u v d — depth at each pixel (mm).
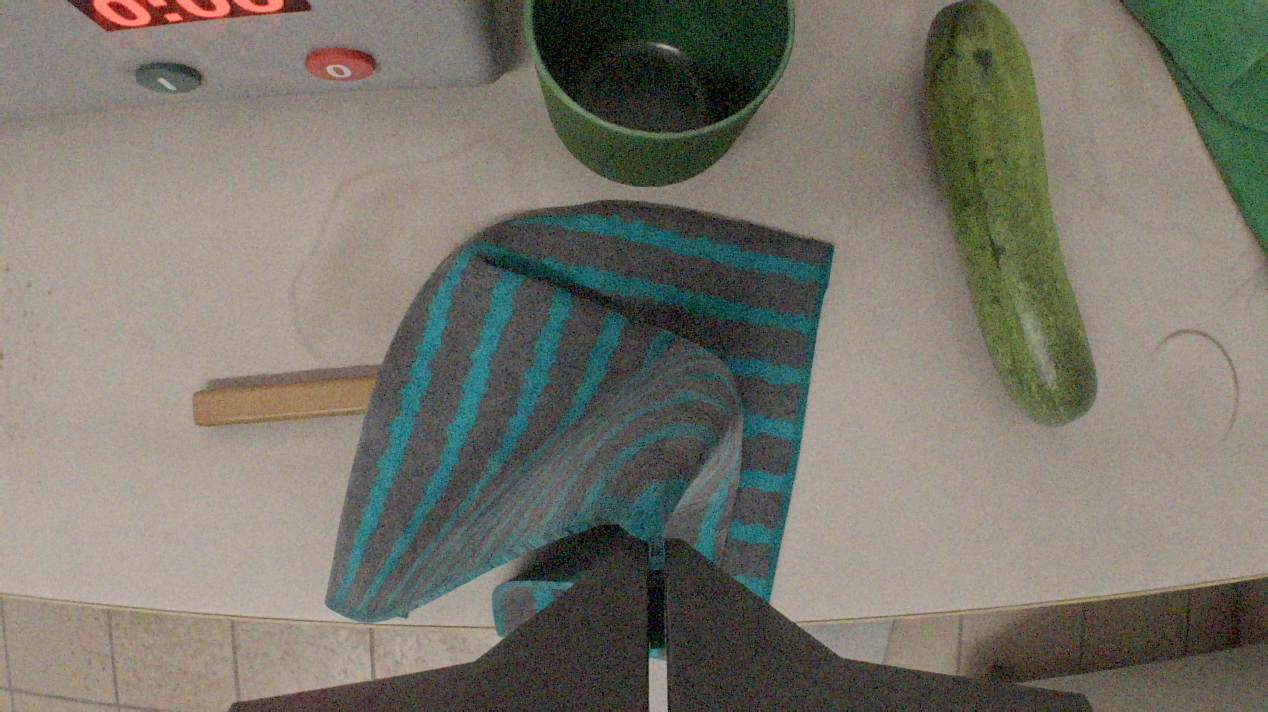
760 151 338
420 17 247
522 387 309
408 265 329
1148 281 344
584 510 139
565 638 89
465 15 250
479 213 331
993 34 298
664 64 335
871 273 338
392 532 293
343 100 331
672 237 326
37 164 323
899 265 339
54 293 321
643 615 95
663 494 123
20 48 234
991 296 310
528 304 304
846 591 331
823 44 342
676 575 108
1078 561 336
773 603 329
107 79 270
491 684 78
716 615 95
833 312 336
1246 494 342
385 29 254
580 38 321
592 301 320
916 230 340
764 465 329
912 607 332
